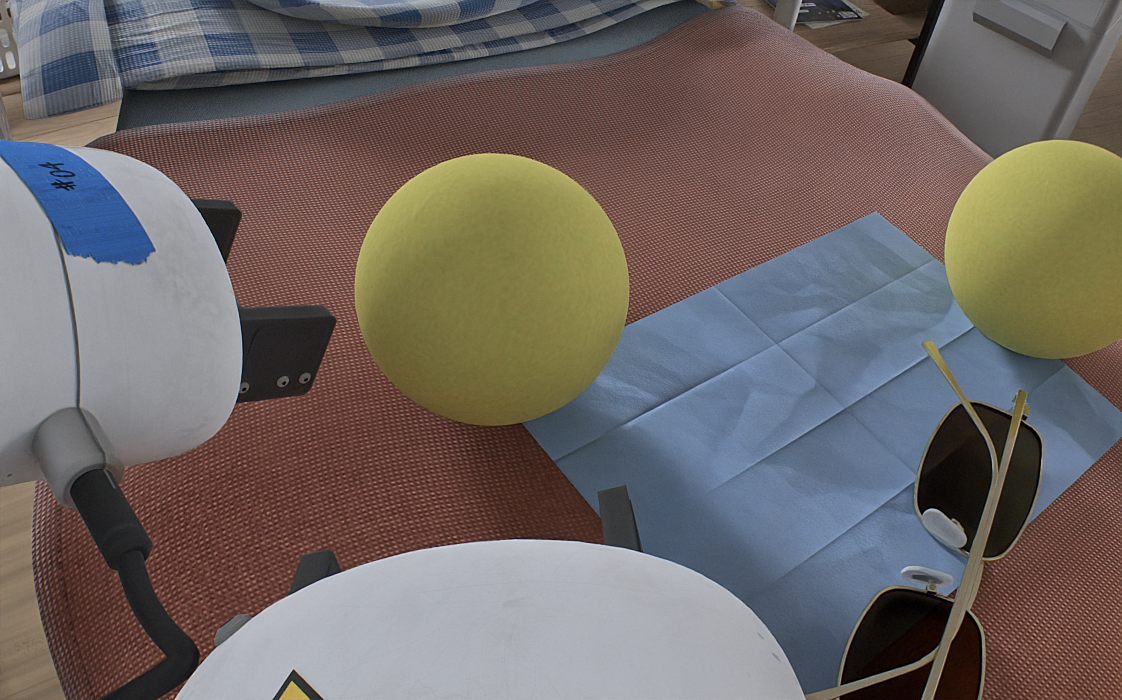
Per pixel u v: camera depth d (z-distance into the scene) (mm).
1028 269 271
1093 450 287
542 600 85
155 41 356
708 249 333
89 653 210
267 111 362
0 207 132
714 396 285
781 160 378
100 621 212
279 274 299
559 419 272
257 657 86
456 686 75
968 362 309
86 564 219
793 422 281
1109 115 2364
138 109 355
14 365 124
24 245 131
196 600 216
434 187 227
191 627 211
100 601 215
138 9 371
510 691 74
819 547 251
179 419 149
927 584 241
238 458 247
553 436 267
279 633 88
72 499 128
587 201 238
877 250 345
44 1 358
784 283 325
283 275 299
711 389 287
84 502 124
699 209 349
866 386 295
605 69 411
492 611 84
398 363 229
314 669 80
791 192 364
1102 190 265
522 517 247
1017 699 225
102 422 138
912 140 401
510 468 258
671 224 340
